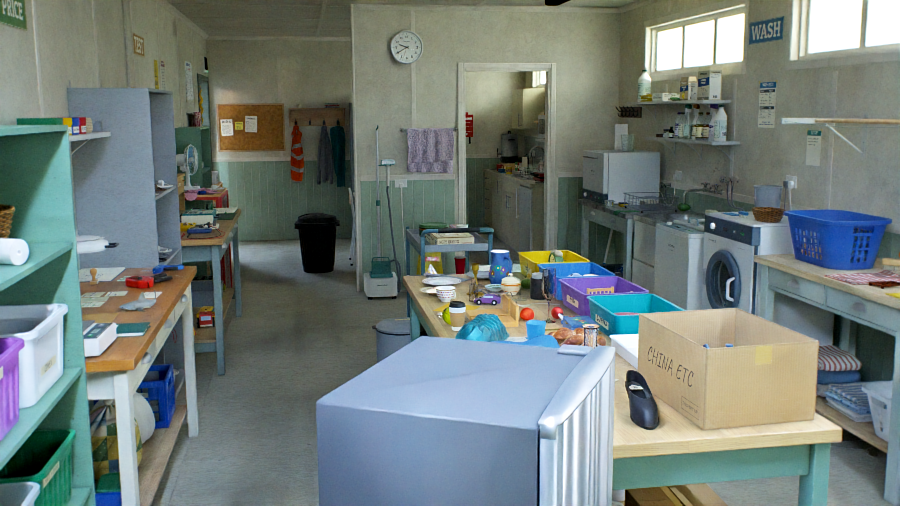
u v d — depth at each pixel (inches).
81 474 112.20
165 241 216.63
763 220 197.12
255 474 164.68
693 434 90.55
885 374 185.89
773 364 92.28
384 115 322.67
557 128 334.41
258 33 430.66
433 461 62.41
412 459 62.98
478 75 470.09
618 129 304.70
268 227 463.41
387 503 64.24
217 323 224.55
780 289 184.27
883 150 184.45
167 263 197.82
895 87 180.10
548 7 325.24
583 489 63.94
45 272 107.72
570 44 330.34
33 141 105.22
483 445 60.86
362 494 64.88
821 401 179.83
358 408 63.93
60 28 172.89
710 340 108.72
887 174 183.44
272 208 462.26
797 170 216.75
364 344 255.89
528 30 326.87
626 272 272.15
